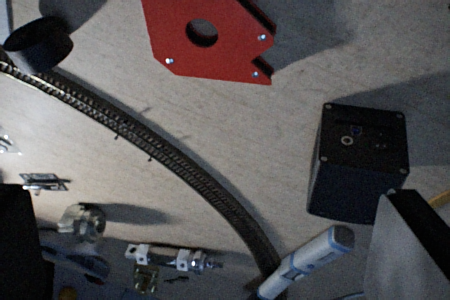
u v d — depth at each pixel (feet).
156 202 2.049
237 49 1.172
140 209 2.140
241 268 2.415
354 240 1.828
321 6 1.084
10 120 1.788
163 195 1.983
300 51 1.202
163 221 2.185
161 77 1.401
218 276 2.578
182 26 1.153
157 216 2.157
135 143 1.675
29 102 1.664
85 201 2.206
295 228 1.948
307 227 1.919
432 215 0.278
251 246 2.128
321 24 1.123
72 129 1.739
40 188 2.106
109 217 2.288
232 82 1.349
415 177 1.501
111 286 4.882
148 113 1.556
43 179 2.114
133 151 1.763
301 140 1.485
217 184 1.798
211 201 1.884
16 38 1.254
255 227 1.997
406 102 1.257
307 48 1.189
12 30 1.387
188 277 2.690
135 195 2.042
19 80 1.526
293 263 2.049
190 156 1.702
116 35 1.306
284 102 1.365
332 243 1.796
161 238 2.345
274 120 1.438
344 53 1.175
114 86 1.485
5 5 1.293
